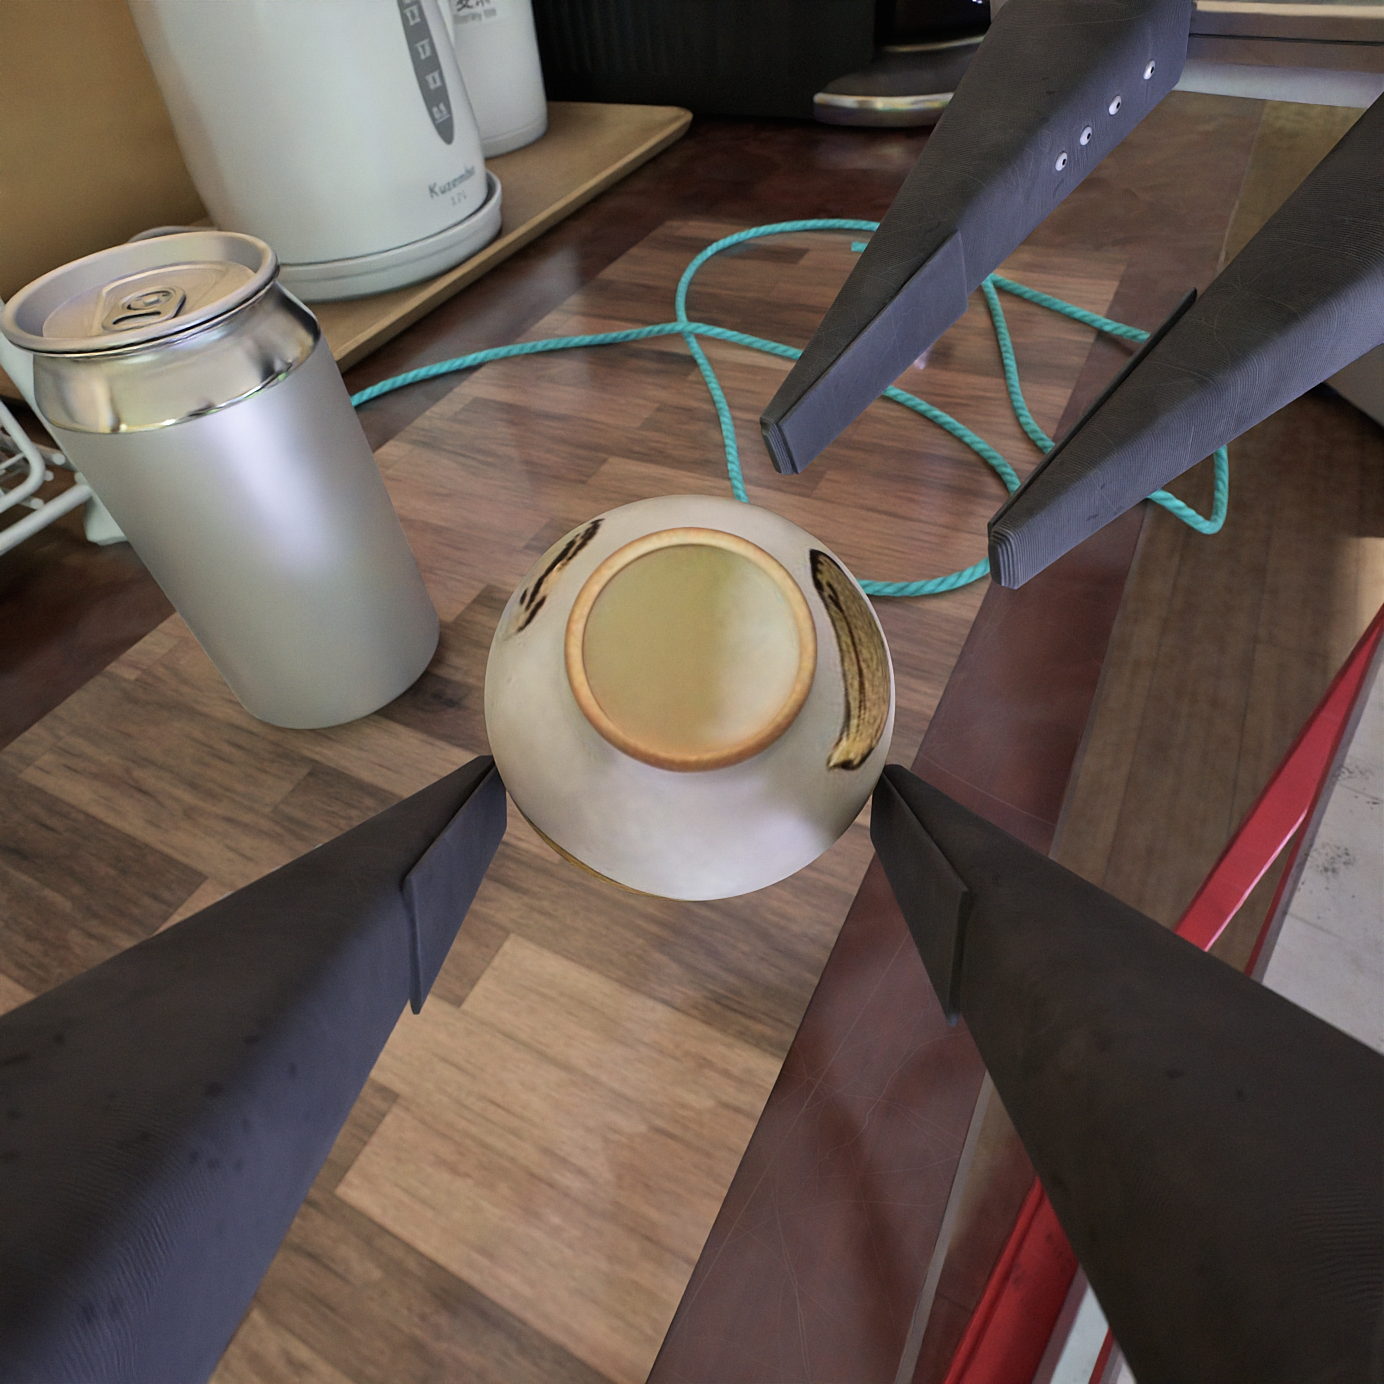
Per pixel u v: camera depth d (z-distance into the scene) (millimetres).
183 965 74
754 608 110
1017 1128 80
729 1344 161
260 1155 63
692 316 443
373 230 463
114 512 215
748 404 381
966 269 158
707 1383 158
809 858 121
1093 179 520
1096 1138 64
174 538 213
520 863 234
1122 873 1313
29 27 498
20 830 257
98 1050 62
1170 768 1430
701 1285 168
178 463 199
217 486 205
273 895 88
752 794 110
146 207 575
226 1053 64
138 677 298
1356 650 530
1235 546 1774
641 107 663
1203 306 124
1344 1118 58
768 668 108
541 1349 163
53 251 536
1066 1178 69
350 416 230
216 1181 58
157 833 252
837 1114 186
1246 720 1481
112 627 319
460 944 220
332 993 77
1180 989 73
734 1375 158
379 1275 173
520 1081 196
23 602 334
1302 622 1619
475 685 281
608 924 220
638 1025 202
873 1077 190
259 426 202
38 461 326
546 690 113
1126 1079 64
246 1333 169
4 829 258
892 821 127
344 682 256
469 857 118
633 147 620
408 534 339
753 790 110
